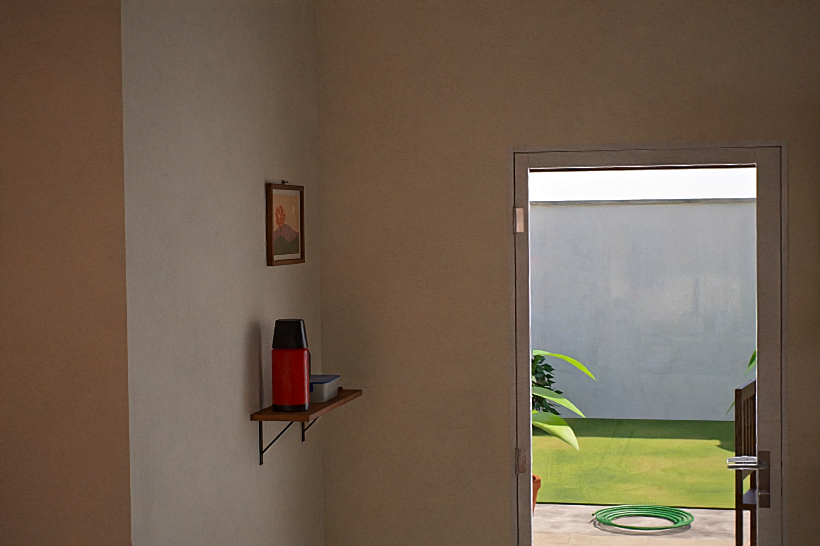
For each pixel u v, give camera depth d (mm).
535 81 4384
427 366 4498
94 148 3053
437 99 4457
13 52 3088
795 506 4255
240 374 3788
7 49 3091
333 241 4553
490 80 4416
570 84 4360
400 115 4486
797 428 4245
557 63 4367
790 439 4251
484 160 4430
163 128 3261
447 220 4465
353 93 4519
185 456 3388
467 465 4481
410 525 4531
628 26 4313
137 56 3114
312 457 4470
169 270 3293
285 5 4207
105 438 3074
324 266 4563
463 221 4453
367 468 4556
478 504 4478
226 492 3674
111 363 3064
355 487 4568
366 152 4516
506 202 4420
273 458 4071
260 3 3972
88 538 3092
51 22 3065
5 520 3136
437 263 4478
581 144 4360
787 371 4245
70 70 3059
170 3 3307
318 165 4554
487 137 4426
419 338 4500
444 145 4458
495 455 4459
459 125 4444
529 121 4393
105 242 3056
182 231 3376
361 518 4567
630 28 4312
